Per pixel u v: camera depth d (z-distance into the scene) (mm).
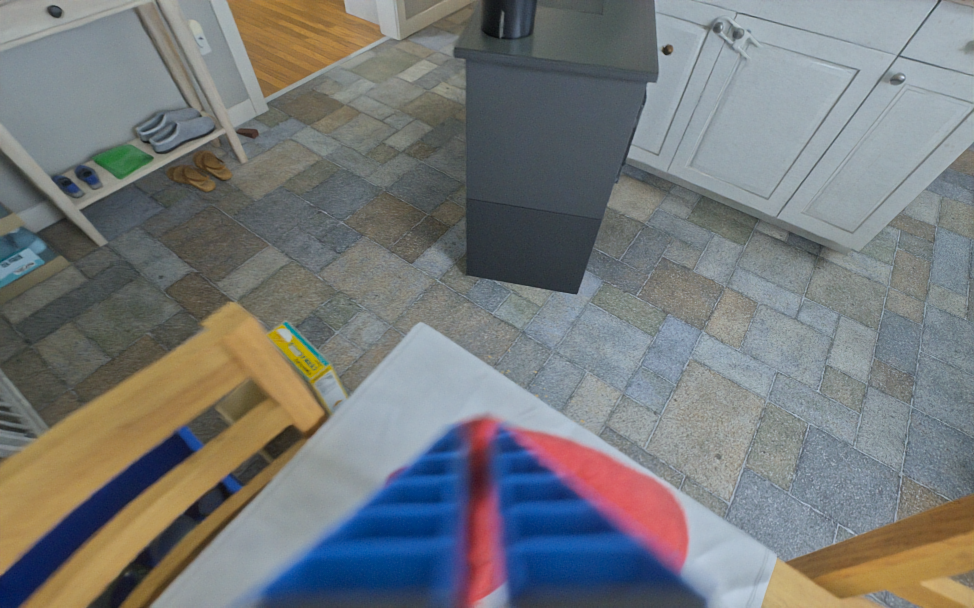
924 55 1235
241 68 2092
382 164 2066
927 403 1419
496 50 1004
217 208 1865
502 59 1007
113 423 376
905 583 428
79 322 1518
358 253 1736
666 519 217
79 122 1710
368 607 77
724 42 1506
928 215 1952
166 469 1009
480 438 132
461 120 2296
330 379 1162
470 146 1228
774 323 1588
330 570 91
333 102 2366
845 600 505
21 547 367
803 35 1359
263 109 2282
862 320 1606
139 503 447
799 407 1399
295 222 1828
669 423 1358
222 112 1849
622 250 1781
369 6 2872
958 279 1734
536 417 575
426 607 76
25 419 1260
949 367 1499
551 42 1034
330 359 1458
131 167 1721
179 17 1561
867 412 1395
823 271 1741
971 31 1157
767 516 1208
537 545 91
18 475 337
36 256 1566
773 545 1167
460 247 1768
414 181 2000
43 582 894
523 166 1244
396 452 546
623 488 201
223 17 1925
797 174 1620
